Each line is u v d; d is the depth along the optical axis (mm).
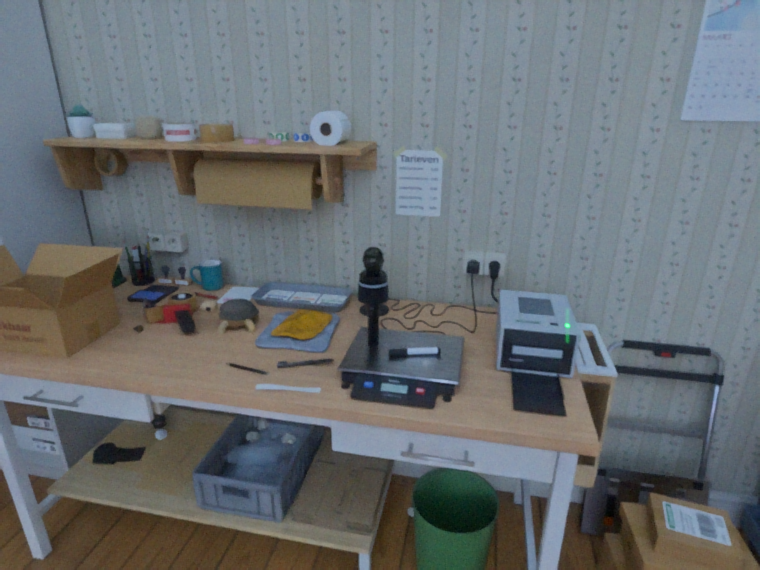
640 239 1529
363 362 1248
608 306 1626
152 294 1728
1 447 1491
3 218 1582
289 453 1867
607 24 1347
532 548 1508
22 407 1945
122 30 1634
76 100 1759
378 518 1613
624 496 1698
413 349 1278
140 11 1599
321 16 1491
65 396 1353
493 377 1263
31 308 1296
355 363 1243
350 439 1199
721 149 1397
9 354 1361
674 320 1597
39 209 1708
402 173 1609
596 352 1477
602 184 1495
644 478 1674
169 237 1828
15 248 1631
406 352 1273
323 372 1282
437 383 1174
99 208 1902
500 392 1201
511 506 1893
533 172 1524
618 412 1755
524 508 1653
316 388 1211
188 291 1651
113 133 1632
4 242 1592
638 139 1432
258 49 1564
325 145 1461
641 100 1395
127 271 1982
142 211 1867
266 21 1529
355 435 1192
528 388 1205
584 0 1338
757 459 1709
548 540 1184
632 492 1690
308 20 1502
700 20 1301
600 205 1518
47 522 1813
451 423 1088
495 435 1073
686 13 1302
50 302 1557
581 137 1461
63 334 1323
